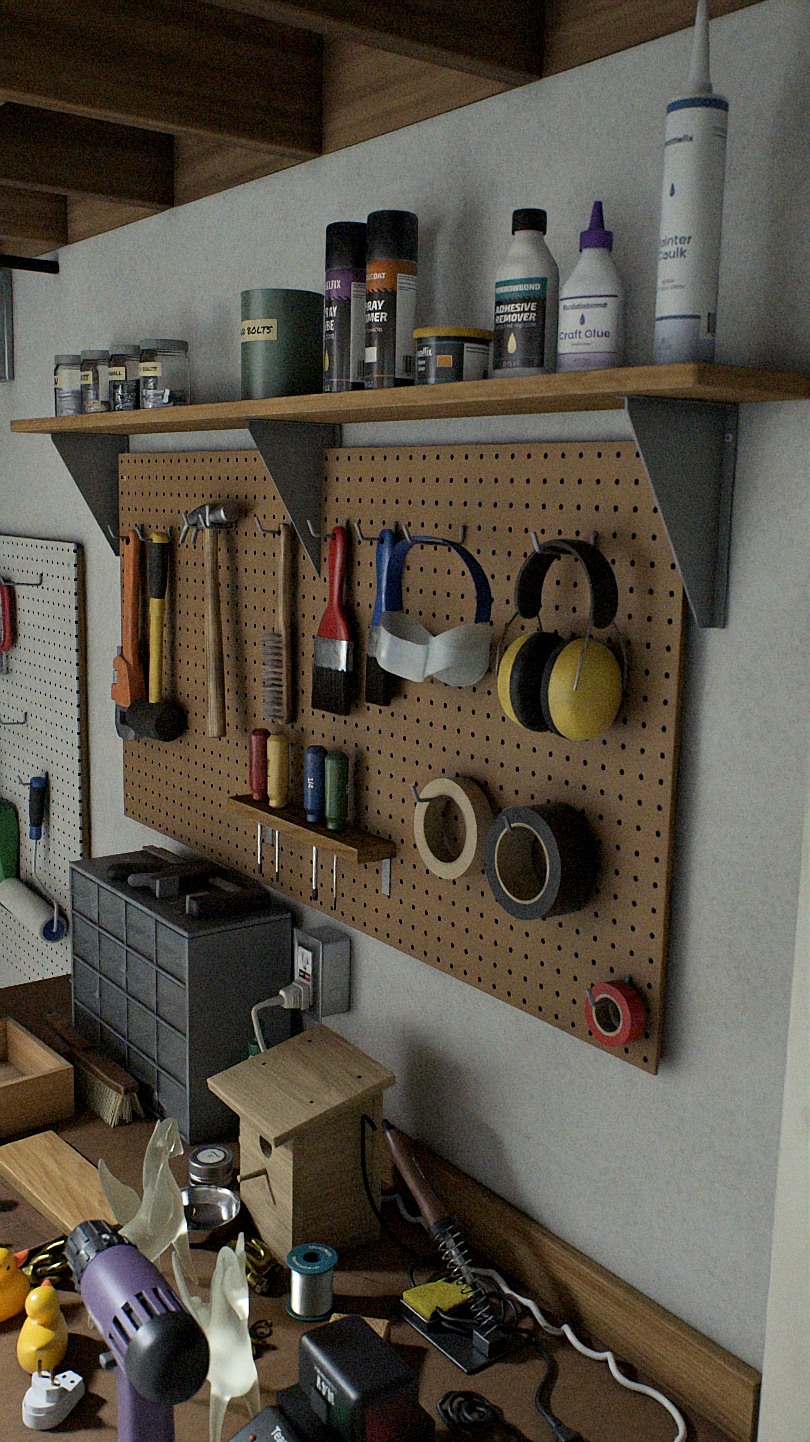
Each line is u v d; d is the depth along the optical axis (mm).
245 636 1838
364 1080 1488
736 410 1145
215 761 1941
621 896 1281
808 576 1105
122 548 2141
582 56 1258
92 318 2218
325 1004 1715
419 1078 1626
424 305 1491
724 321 1153
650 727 1232
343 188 1599
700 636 1205
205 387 1920
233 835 1915
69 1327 1368
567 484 1294
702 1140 1254
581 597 1292
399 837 1577
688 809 1234
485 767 1434
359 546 1594
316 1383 1137
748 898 1185
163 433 2041
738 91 1121
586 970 1331
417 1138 1641
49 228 2241
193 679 1977
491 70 1282
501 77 1303
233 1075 1546
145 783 2145
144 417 1733
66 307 2301
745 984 1196
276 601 1717
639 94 1210
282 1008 1810
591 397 1114
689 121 1033
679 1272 1294
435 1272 1479
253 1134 1534
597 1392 1287
